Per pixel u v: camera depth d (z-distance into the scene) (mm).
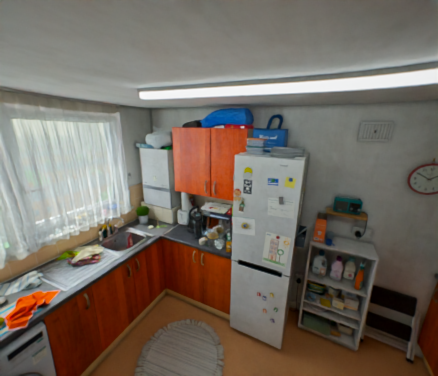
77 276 1722
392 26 455
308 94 1319
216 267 2176
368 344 2183
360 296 2101
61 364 1587
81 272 1768
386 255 1995
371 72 765
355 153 1892
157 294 2484
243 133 1960
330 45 541
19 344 1305
